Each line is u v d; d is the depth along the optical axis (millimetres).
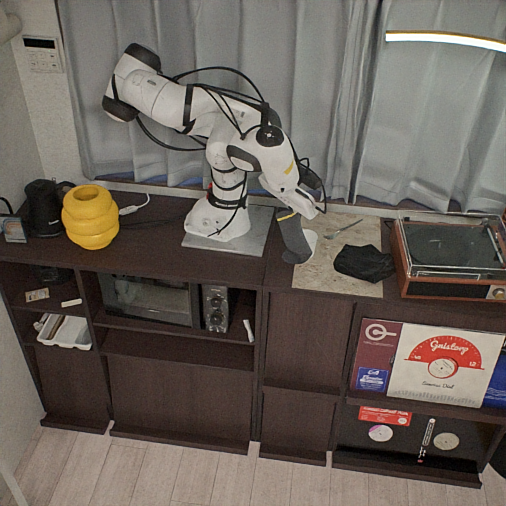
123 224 1981
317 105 1901
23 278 2100
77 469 2265
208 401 2260
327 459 2318
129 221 2004
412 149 1934
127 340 2166
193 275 1805
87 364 2248
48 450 2323
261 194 2120
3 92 1874
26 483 2218
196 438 2346
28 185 1872
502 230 1934
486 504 2191
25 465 2273
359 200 2100
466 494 2219
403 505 2182
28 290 2088
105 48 1875
